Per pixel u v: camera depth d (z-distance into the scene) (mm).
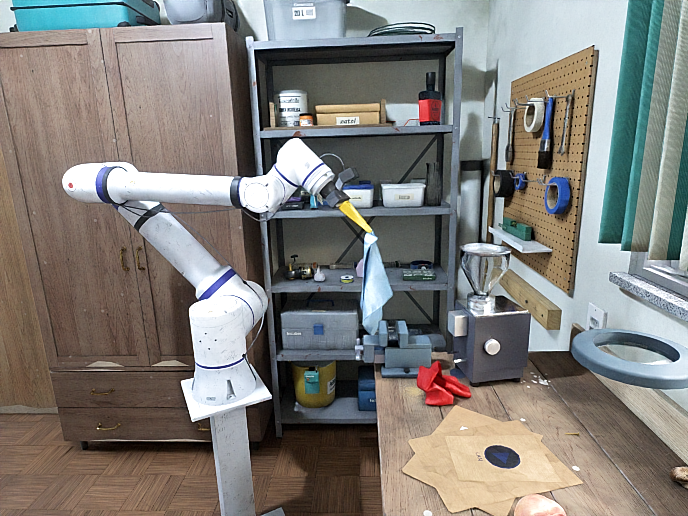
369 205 2038
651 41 706
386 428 974
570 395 1080
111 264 1955
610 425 961
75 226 1918
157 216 1428
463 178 2240
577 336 572
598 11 1154
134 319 2008
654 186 753
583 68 1194
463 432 947
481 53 2170
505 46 1890
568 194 1263
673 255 716
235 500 1424
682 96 662
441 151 2289
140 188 1259
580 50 1251
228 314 1257
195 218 1886
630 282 983
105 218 1903
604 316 1138
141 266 1942
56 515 1853
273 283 2155
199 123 1787
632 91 783
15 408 2584
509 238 1536
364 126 1929
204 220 1886
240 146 1864
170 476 2060
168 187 1248
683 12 638
